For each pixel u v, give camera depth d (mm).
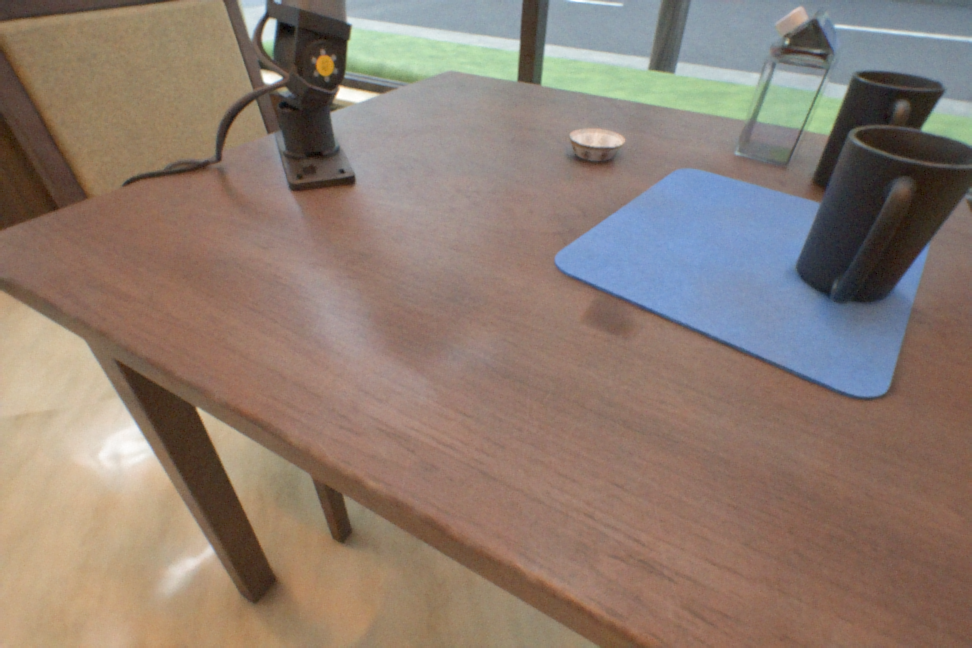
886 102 538
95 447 1204
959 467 306
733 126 801
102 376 1383
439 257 476
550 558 256
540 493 285
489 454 305
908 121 542
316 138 613
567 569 252
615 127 783
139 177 594
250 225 515
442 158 667
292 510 1091
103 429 1245
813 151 722
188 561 1001
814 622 236
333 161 623
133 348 370
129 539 1032
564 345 384
